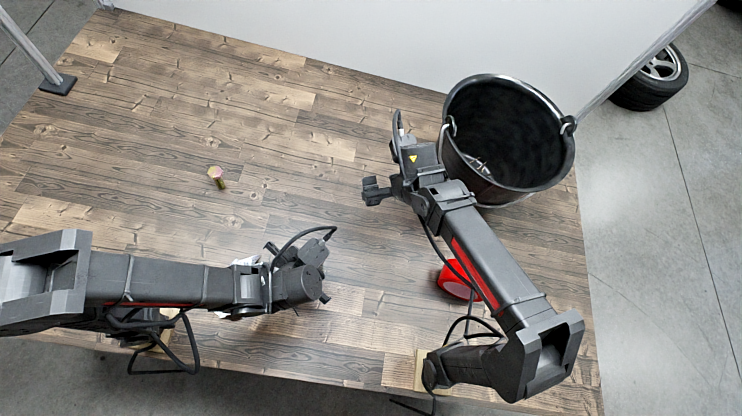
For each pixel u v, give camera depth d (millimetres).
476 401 770
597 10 826
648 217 2047
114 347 679
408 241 892
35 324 342
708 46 2945
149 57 960
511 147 934
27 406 1168
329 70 1068
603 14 833
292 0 910
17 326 337
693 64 2791
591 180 2075
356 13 918
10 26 718
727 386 1708
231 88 972
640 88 2234
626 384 1611
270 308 558
